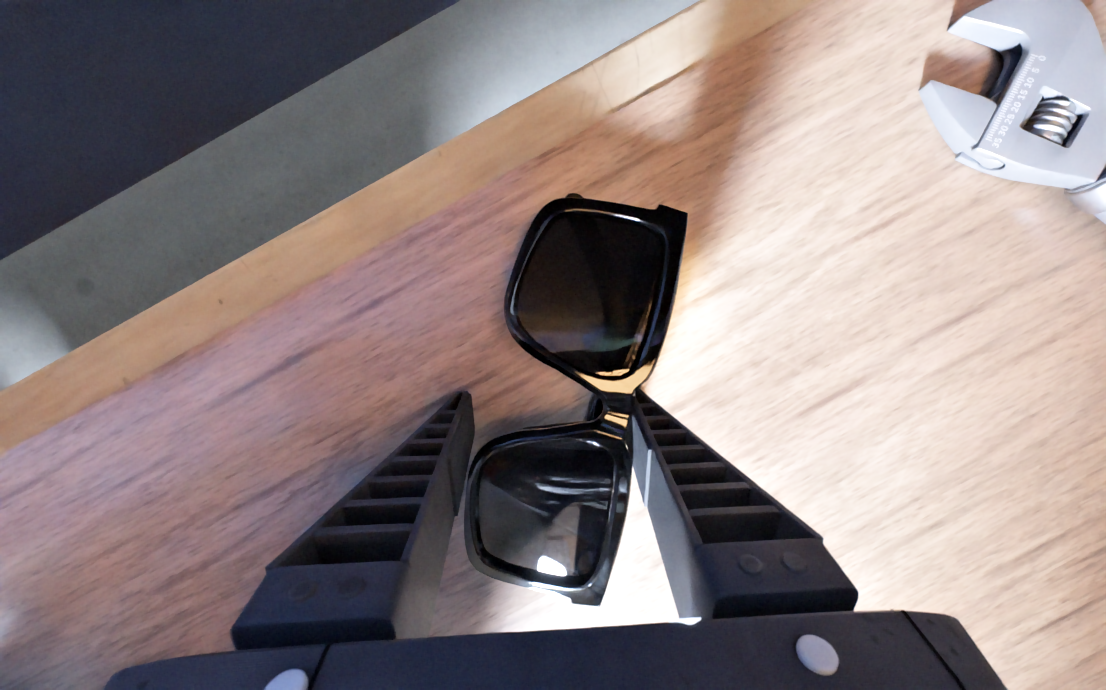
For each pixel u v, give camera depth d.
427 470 0.125
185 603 0.179
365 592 0.083
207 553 0.177
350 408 0.174
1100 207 0.162
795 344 0.176
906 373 0.178
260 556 0.178
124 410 0.172
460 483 0.139
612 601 0.183
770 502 0.106
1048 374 0.180
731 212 0.172
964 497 0.183
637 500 0.180
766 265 0.174
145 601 0.178
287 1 0.108
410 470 0.124
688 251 0.173
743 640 0.070
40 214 0.130
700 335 0.175
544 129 0.169
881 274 0.175
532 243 0.148
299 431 0.174
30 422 0.173
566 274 0.150
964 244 0.175
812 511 0.182
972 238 0.175
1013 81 0.159
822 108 0.169
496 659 0.068
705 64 0.167
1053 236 0.175
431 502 0.108
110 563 0.177
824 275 0.175
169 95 0.116
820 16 0.167
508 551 0.158
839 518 0.183
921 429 0.180
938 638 0.071
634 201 0.171
